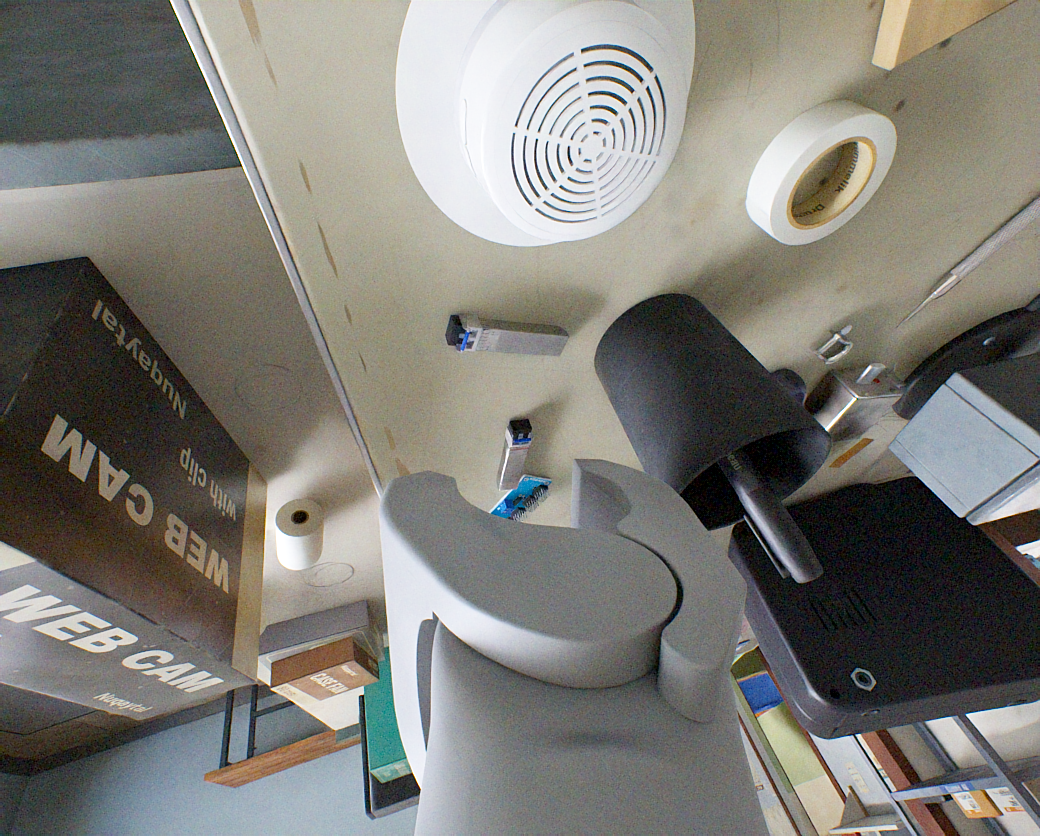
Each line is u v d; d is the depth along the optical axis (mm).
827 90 209
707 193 228
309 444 414
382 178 185
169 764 2681
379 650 684
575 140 153
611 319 269
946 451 371
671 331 244
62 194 246
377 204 191
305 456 423
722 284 273
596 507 177
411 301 226
